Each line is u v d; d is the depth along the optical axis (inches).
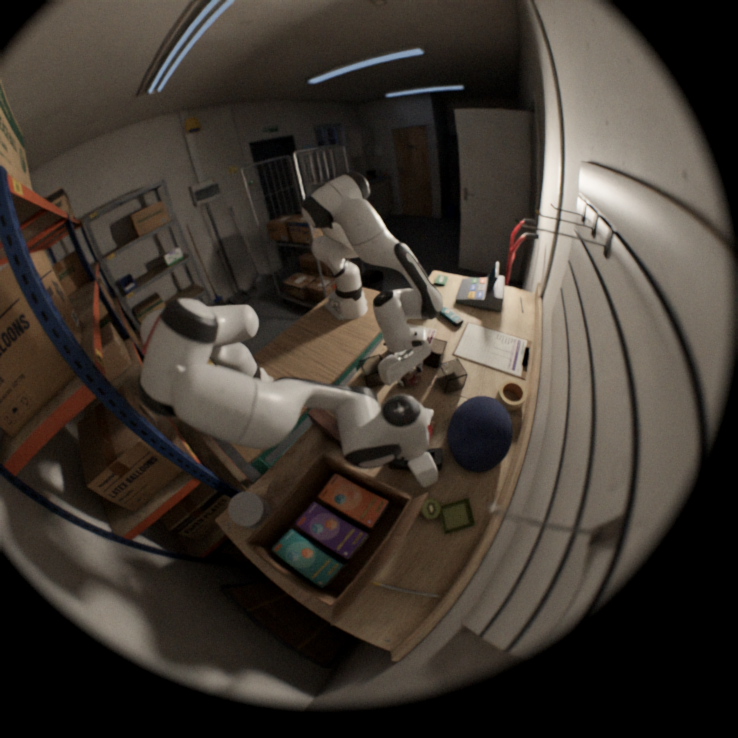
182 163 94.76
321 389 18.24
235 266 134.09
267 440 12.58
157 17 17.68
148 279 85.34
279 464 26.27
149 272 93.54
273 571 14.81
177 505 24.56
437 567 12.80
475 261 112.46
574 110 13.28
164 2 14.21
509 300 42.28
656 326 3.85
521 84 64.75
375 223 25.02
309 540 16.01
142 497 17.74
